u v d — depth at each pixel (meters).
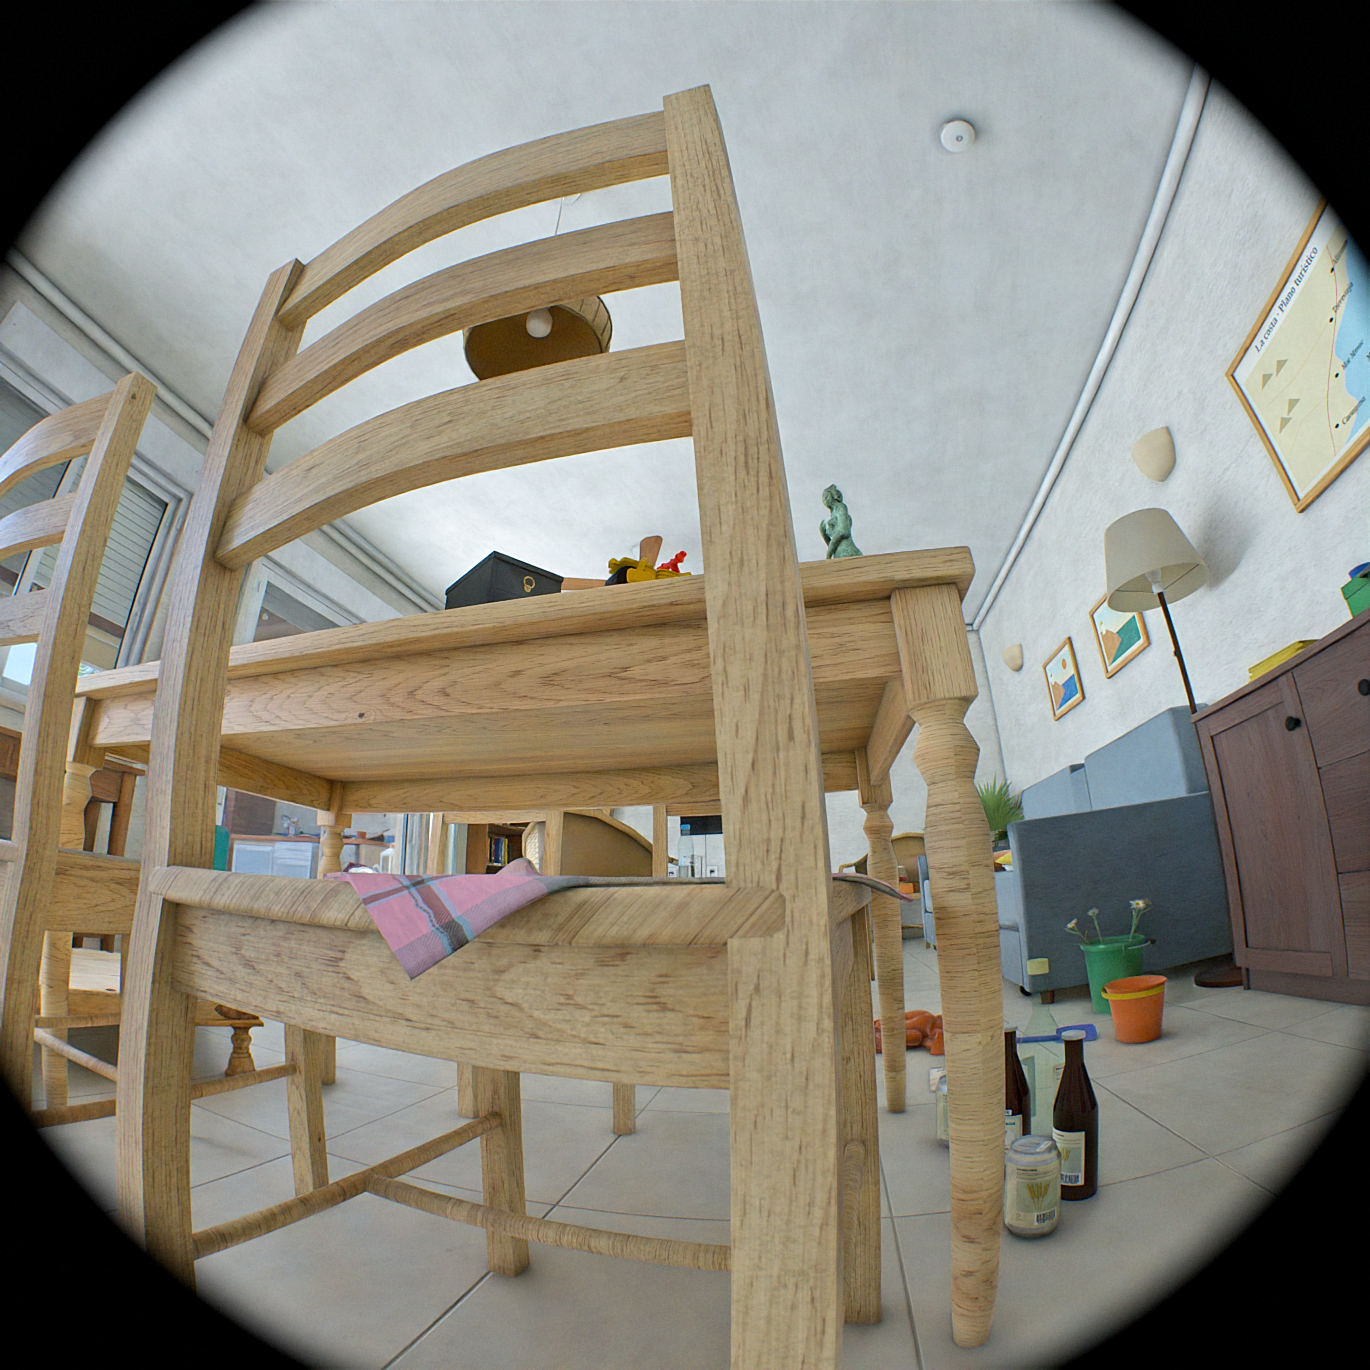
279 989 0.254
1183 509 1.941
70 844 0.729
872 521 3.595
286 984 0.254
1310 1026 0.804
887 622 0.590
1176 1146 0.587
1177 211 1.475
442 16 1.091
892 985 1.056
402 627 0.657
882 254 1.922
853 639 0.591
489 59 1.236
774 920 0.198
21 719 1.541
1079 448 2.731
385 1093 1.091
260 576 2.873
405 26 1.096
